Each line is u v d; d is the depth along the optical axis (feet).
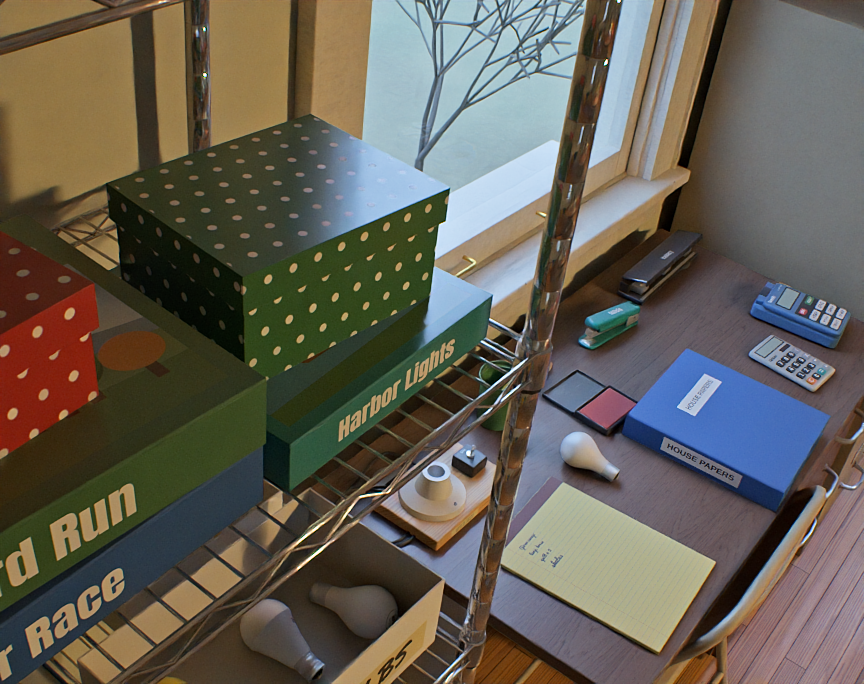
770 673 7.693
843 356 6.741
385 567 3.686
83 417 1.926
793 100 6.895
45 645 1.898
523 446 3.113
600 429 5.861
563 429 5.873
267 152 2.600
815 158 6.990
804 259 7.401
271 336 2.344
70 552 1.851
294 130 2.712
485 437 5.754
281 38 3.759
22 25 2.862
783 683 7.629
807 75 6.749
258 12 3.600
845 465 8.090
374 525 5.157
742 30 6.888
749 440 5.732
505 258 6.290
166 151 3.572
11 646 1.816
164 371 2.054
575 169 2.511
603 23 2.274
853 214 7.001
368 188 2.502
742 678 7.635
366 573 3.785
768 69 6.904
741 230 7.622
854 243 7.095
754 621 8.082
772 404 6.010
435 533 5.058
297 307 2.361
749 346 6.712
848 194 6.957
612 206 6.957
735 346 6.695
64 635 1.934
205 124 3.365
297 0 3.727
